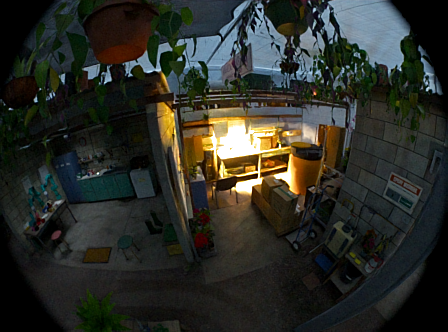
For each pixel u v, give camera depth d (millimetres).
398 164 776
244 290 1560
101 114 446
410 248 183
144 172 3569
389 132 845
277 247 2191
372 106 983
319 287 1327
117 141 3353
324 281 1324
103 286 1342
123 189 3648
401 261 205
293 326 923
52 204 2070
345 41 584
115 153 3709
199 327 1062
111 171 3510
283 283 1559
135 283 1566
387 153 903
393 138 808
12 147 465
